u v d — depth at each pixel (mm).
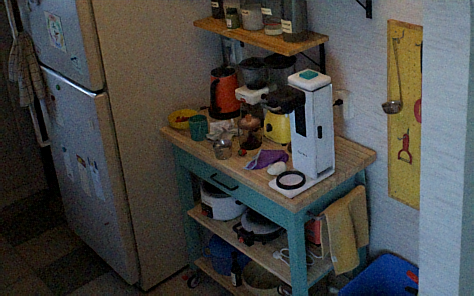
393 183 2426
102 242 2971
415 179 2333
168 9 2699
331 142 2234
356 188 2361
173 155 2751
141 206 2813
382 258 2541
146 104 2716
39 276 3105
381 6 2235
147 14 2624
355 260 2327
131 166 2725
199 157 2514
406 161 2306
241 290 2722
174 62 2784
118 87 2591
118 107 2612
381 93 2362
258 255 2506
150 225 2875
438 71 1311
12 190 3539
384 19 2243
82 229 3140
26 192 3598
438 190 1410
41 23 2708
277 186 2185
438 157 1381
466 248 1440
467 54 1246
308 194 2176
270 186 2210
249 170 2346
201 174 2615
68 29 2503
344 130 2580
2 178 3473
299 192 2163
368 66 2371
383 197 2525
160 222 2917
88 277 3085
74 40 2491
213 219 2753
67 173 3051
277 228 2552
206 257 2944
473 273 1506
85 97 2584
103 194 2765
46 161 4224
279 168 2281
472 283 1514
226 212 2693
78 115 2706
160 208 2899
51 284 3045
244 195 2407
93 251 3279
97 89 2520
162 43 2713
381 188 2518
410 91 2223
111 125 2615
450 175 1371
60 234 3431
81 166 2871
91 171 2792
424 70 1338
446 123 1336
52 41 2669
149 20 2638
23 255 3268
